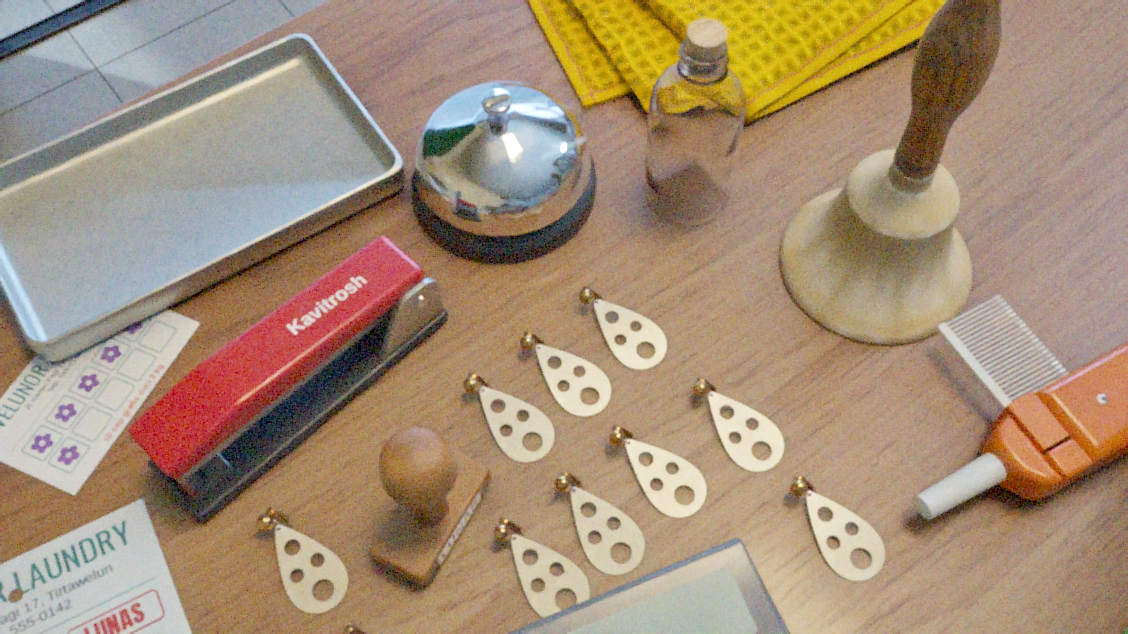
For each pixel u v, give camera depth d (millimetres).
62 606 414
